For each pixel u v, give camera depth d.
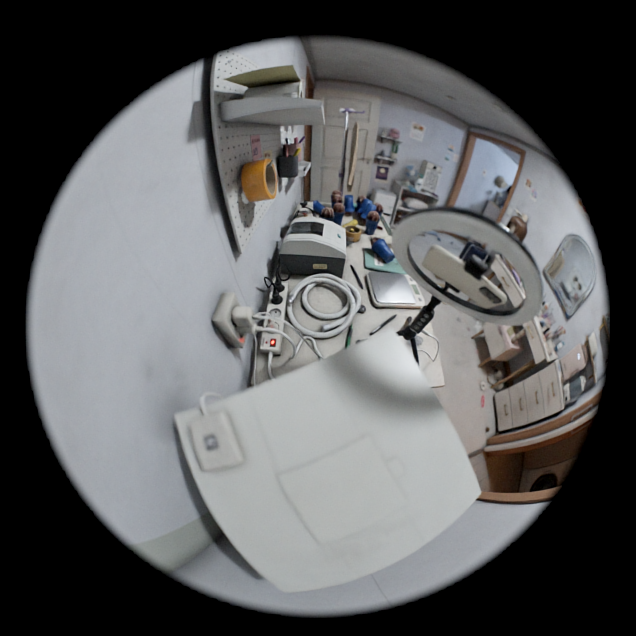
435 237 2.451
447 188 1.871
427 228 0.168
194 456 0.137
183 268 0.208
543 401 0.474
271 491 0.128
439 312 1.583
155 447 0.130
